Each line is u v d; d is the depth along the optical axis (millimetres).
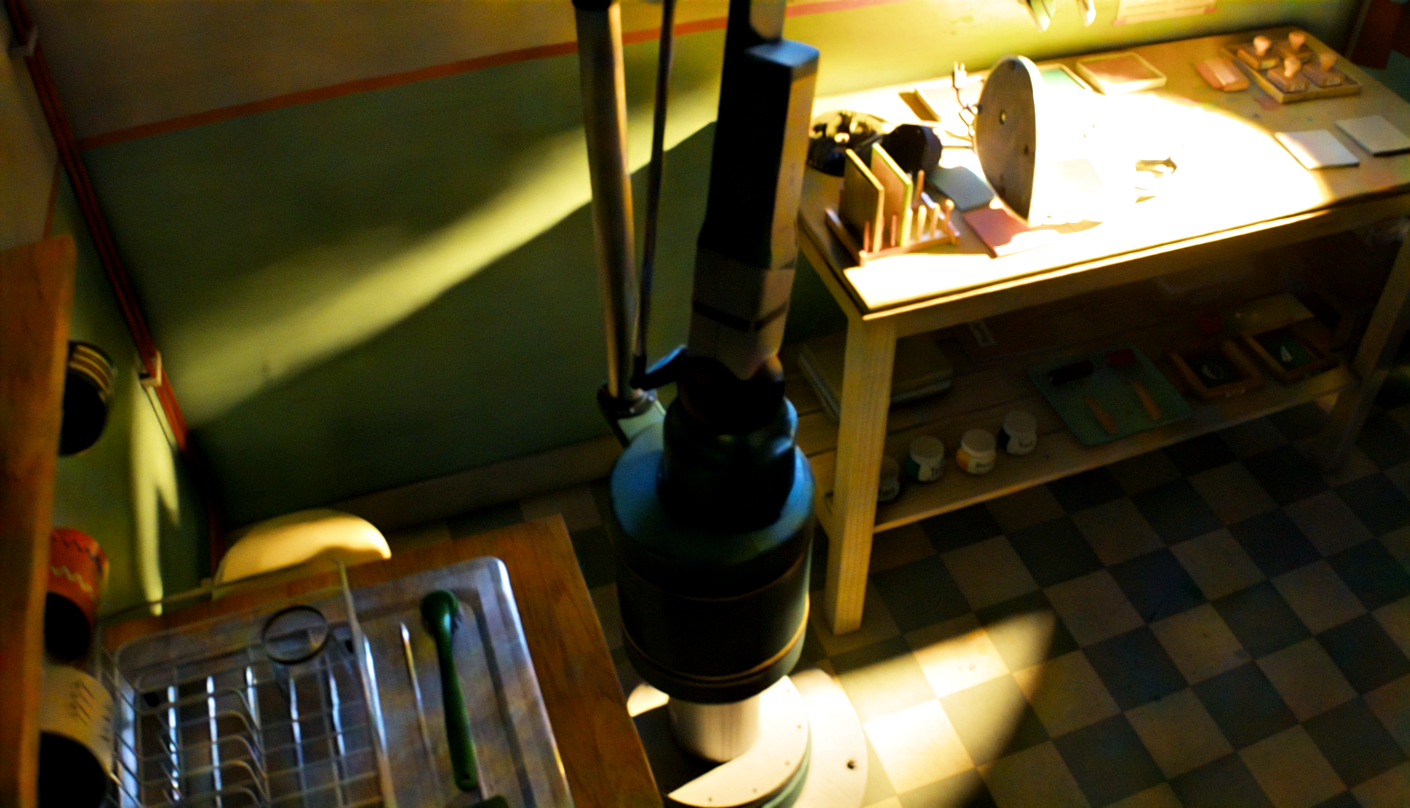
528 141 2130
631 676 2292
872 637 2410
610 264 1597
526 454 2633
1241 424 2852
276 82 1894
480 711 1252
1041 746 2214
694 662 1708
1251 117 2226
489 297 2325
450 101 2026
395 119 2013
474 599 1357
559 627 1328
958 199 1986
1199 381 2496
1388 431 2827
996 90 1983
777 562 1598
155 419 2118
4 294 924
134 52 1776
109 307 1951
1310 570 2510
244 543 1866
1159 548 2568
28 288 929
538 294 2361
